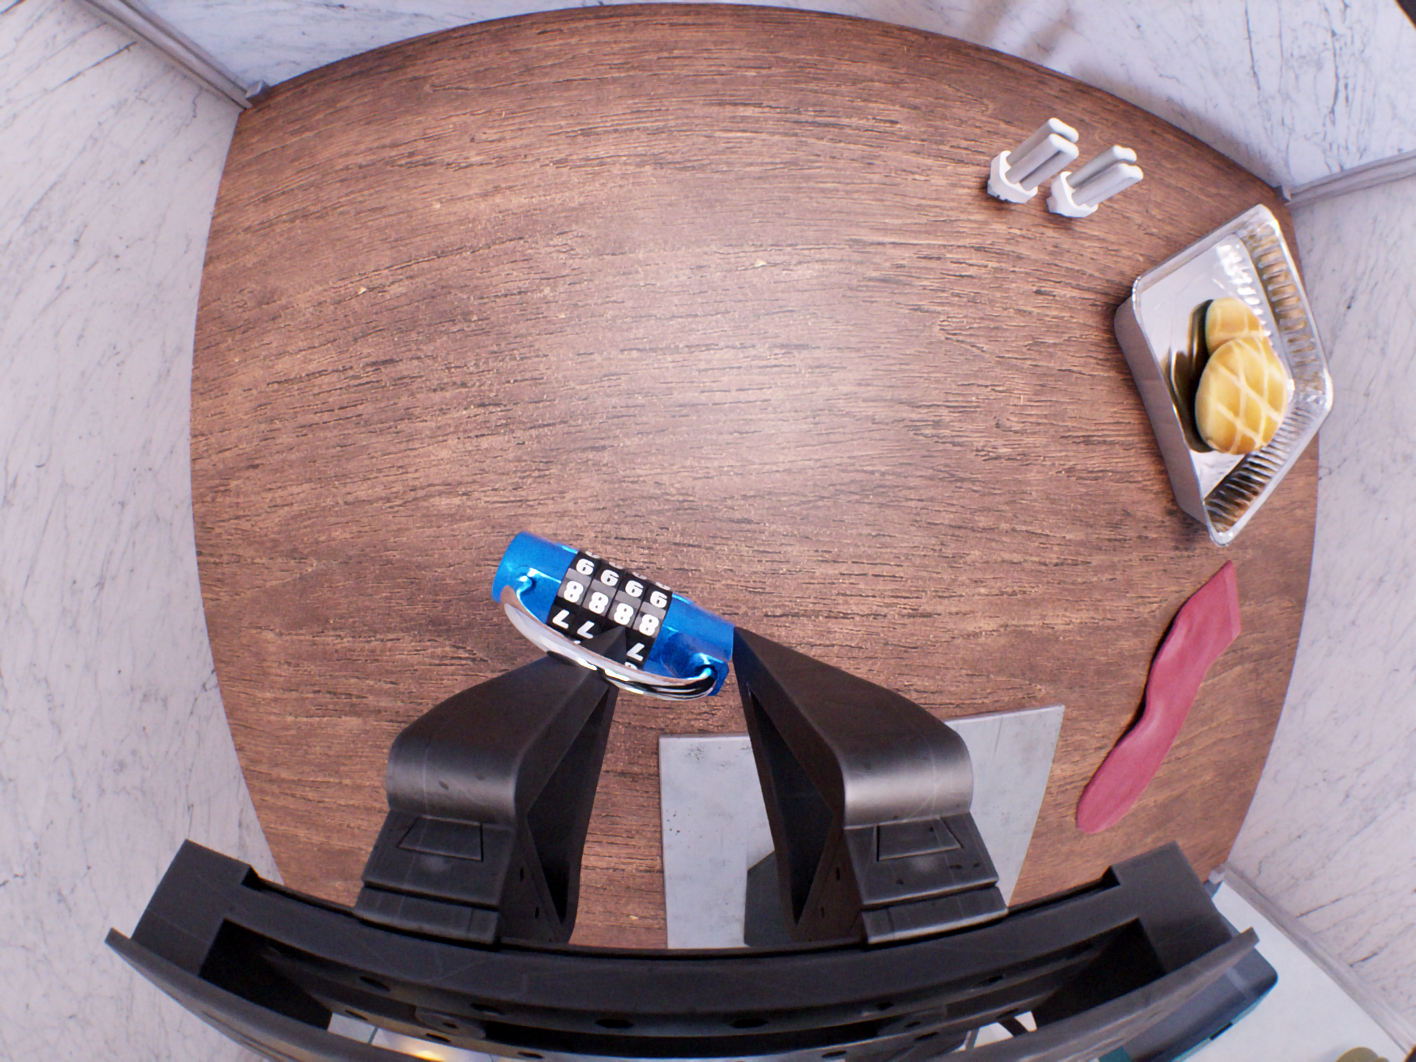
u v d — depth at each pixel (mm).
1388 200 172
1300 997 414
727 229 352
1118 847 440
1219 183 344
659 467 373
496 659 388
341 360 354
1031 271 360
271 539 370
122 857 217
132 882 217
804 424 372
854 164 346
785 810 101
